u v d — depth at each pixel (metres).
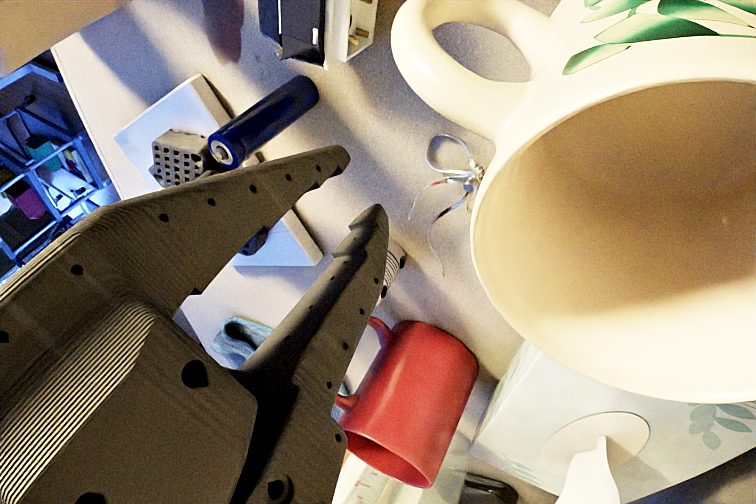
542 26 0.111
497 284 0.099
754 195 0.118
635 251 0.129
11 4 0.127
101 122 0.357
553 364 0.187
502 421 0.252
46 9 0.142
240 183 0.081
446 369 0.291
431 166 0.205
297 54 0.164
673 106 0.130
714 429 0.162
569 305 0.112
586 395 0.191
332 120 0.221
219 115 0.254
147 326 0.053
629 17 0.073
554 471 0.267
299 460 0.068
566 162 0.155
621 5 0.081
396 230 0.258
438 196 0.221
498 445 0.282
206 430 0.056
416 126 0.198
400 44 0.091
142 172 0.351
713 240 0.119
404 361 0.293
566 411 0.209
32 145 2.490
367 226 0.115
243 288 0.453
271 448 0.065
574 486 0.214
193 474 0.053
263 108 0.186
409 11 0.096
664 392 0.093
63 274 0.051
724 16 0.058
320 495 0.069
